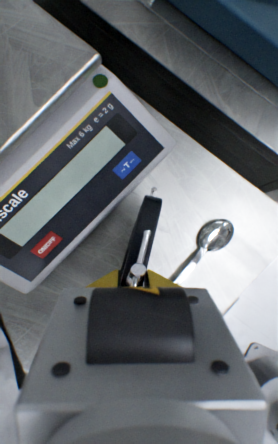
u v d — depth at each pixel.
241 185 0.390
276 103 0.412
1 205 0.306
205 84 0.414
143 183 0.386
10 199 0.307
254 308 0.530
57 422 0.102
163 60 0.413
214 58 0.412
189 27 0.412
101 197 0.339
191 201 0.387
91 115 0.312
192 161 0.389
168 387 0.108
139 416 0.092
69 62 0.282
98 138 0.320
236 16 0.359
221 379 0.112
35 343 0.374
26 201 0.313
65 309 0.154
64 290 0.172
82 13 0.436
